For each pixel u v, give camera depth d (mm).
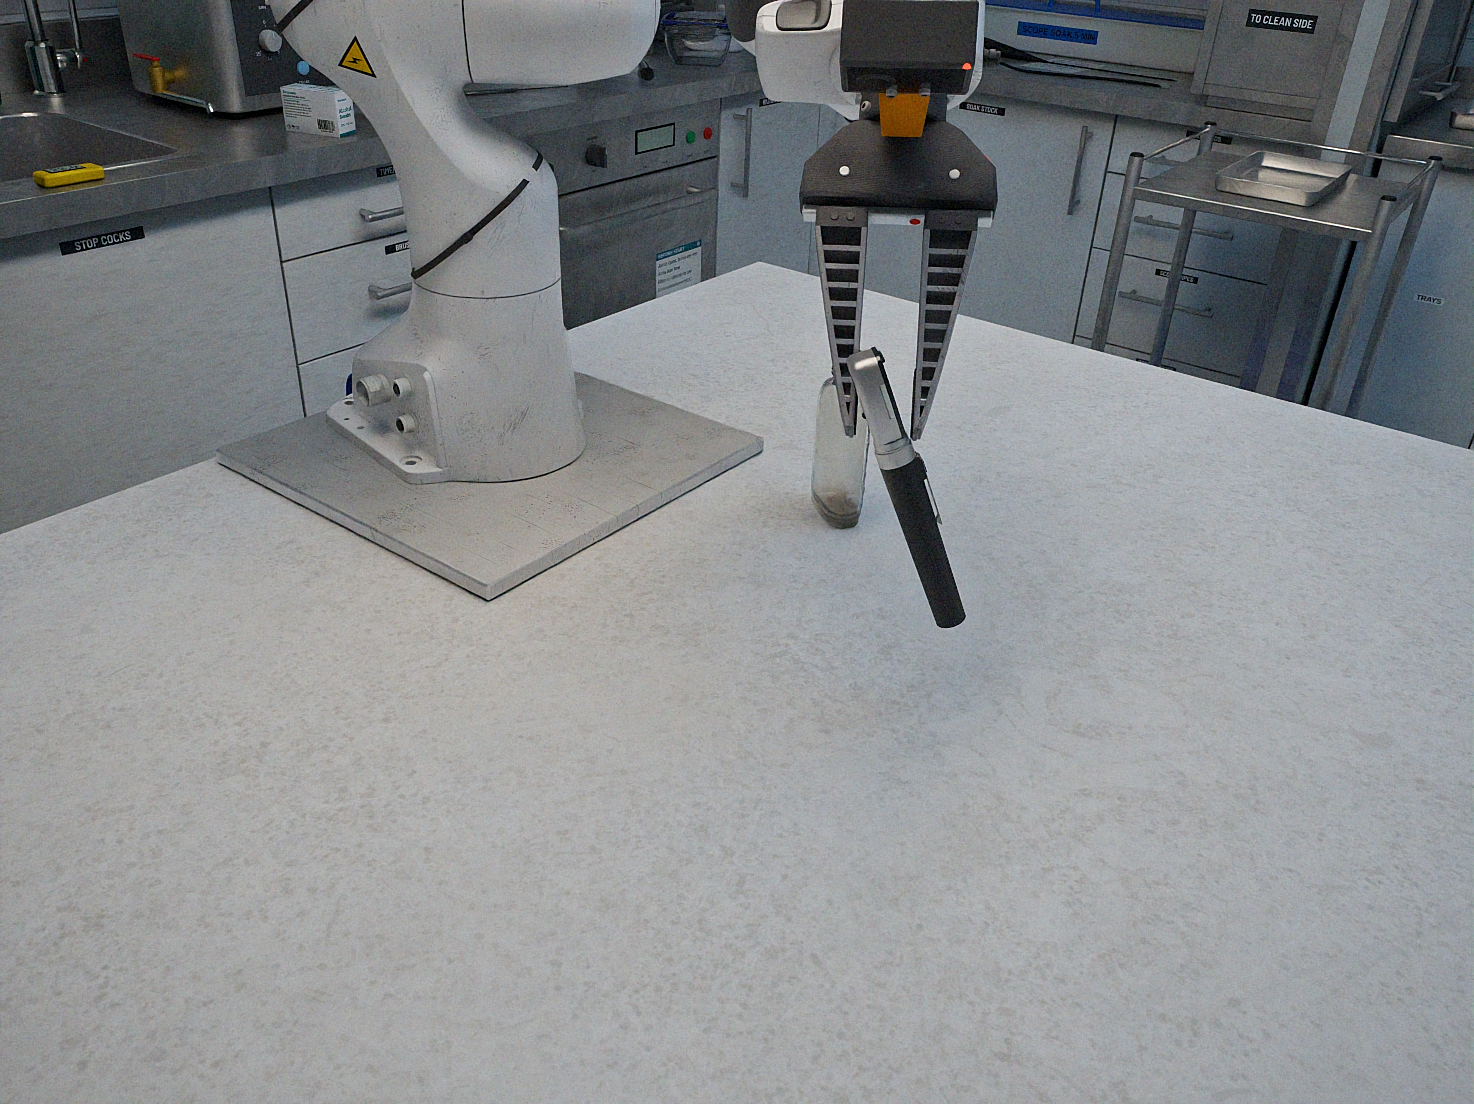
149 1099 478
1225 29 2212
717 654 758
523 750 670
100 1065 490
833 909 579
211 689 704
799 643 772
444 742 673
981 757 682
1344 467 1039
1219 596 845
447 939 553
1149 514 948
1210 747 699
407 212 852
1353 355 2343
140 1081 484
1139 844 627
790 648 767
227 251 1672
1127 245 2542
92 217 1468
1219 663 774
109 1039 500
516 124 1970
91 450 1608
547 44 784
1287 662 778
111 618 762
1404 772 687
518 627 774
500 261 849
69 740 660
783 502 938
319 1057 497
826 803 643
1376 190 1973
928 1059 509
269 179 1644
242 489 917
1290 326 2288
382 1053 500
